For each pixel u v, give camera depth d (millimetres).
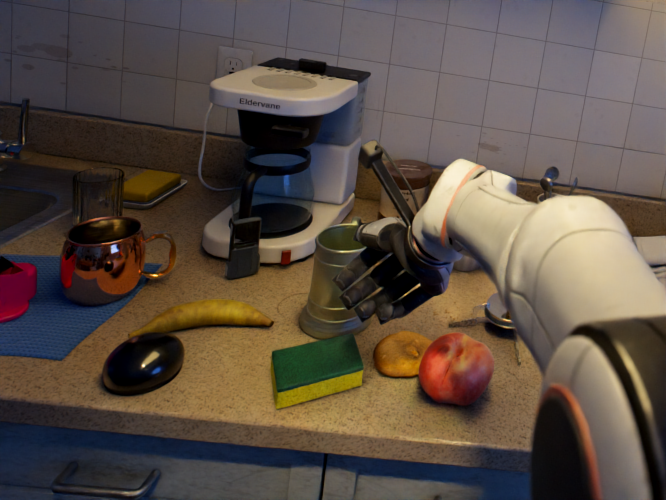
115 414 662
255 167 965
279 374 713
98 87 1207
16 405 652
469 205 464
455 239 490
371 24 1222
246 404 698
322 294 825
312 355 751
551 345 262
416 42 1235
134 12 1185
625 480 159
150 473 708
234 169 1229
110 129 1196
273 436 681
